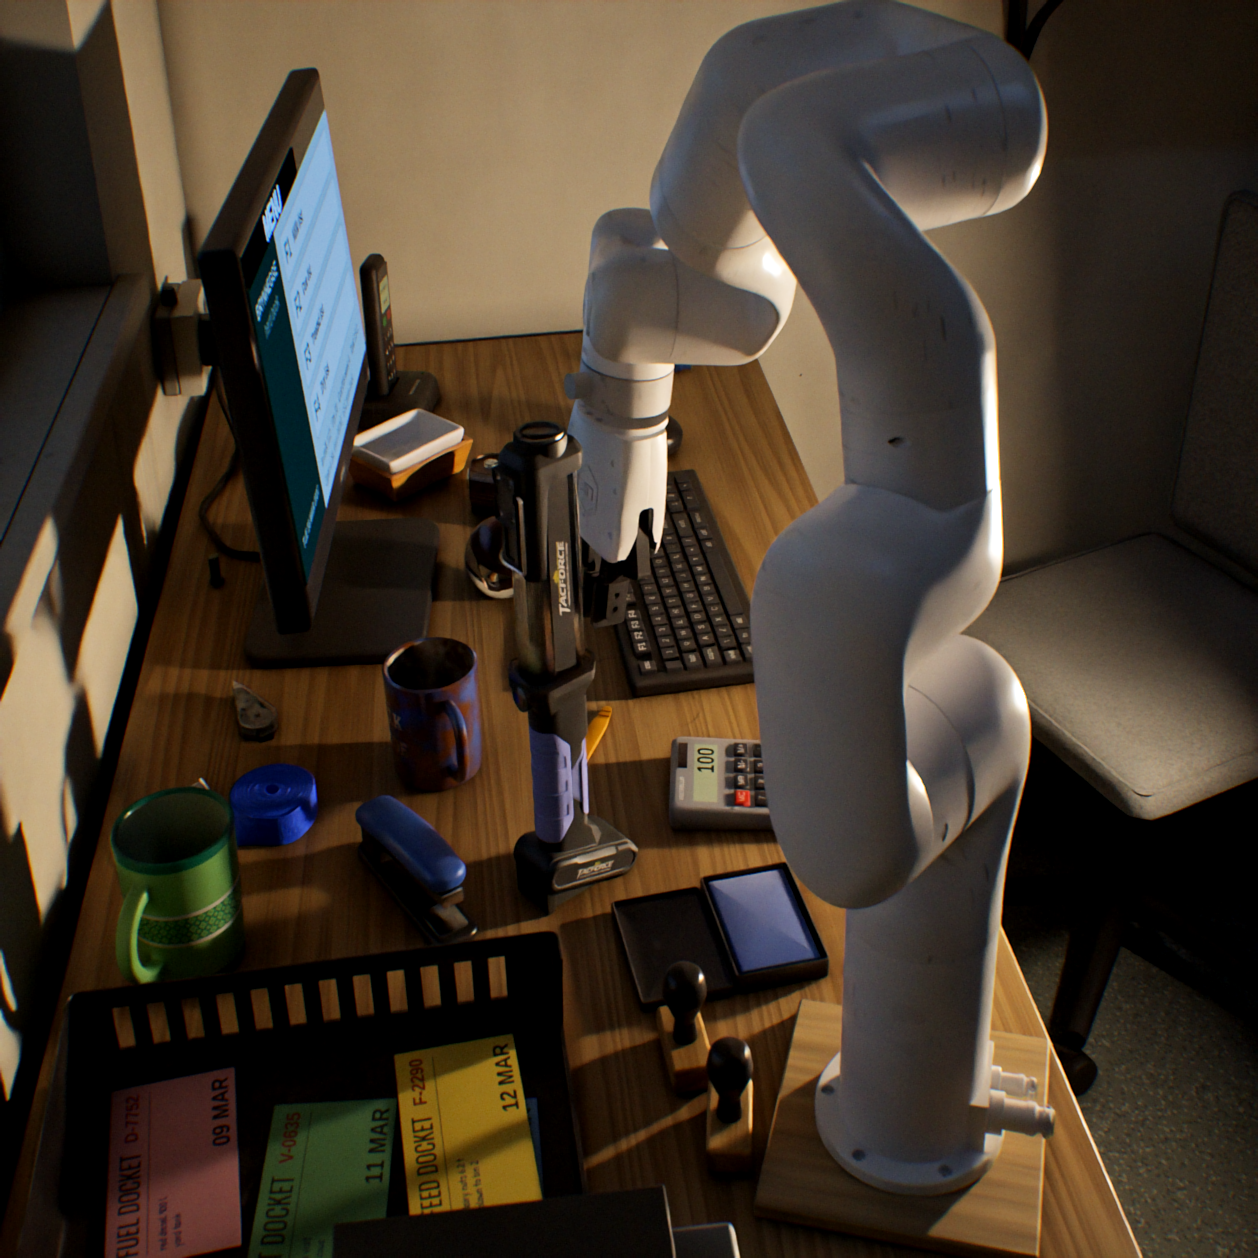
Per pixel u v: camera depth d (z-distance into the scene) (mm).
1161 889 2328
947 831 907
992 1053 1082
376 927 1291
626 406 1305
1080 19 2190
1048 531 2522
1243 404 2201
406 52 2111
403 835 1287
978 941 987
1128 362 2414
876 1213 1038
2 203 1643
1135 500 2515
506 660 1601
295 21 2079
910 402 852
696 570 1688
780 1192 1054
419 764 1417
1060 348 2392
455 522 1836
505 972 1245
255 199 1379
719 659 1550
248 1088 1151
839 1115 1091
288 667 1603
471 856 1358
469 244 2229
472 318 2274
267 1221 1055
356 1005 1179
